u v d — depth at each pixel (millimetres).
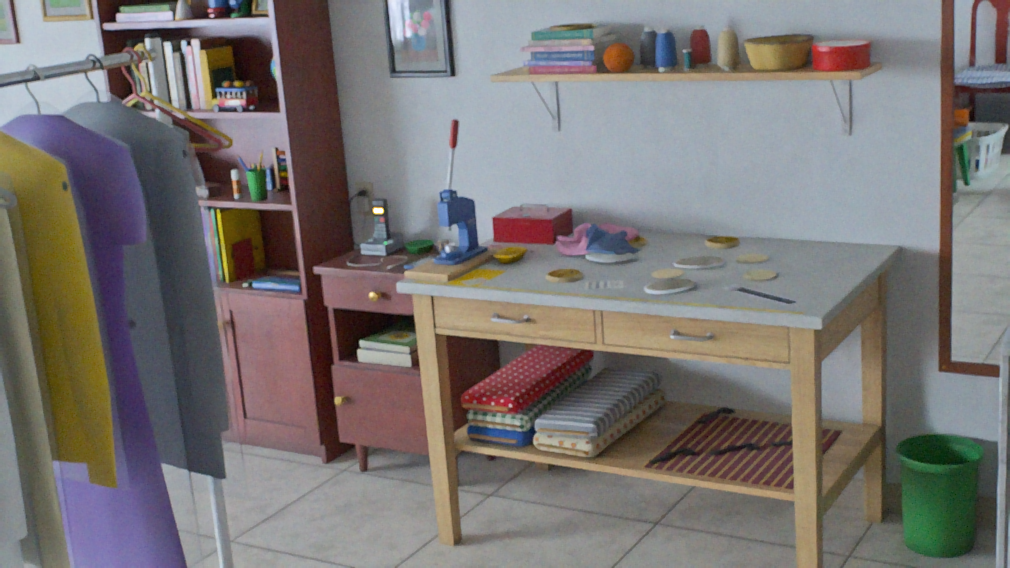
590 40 3884
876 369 3806
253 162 4844
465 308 3743
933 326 3784
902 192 3730
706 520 4030
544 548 3934
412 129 4488
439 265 3858
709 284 3534
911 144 3683
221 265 4760
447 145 4435
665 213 4106
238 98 4476
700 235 4048
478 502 4275
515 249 3970
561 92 4175
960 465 3605
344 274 4315
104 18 4684
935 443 3812
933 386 3829
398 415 4376
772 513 4042
